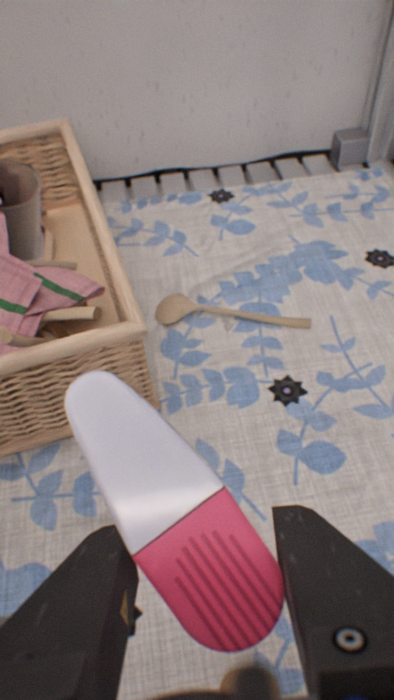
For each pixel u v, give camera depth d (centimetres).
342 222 64.6
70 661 12.7
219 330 53.9
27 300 46.6
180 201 69.1
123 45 61.3
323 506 41.3
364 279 57.9
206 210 67.5
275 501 41.7
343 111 72.0
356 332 52.9
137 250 62.9
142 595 37.6
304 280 58.2
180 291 57.9
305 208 66.9
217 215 66.7
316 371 49.9
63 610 15.5
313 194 68.8
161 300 57.1
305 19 63.0
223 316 55.1
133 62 63.1
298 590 15.0
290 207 67.1
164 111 68.4
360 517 40.6
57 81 63.4
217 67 64.3
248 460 44.1
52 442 46.1
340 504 41.3
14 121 66.1
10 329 45.4
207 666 34.6
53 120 66.9
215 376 50.1
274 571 17.6
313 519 18.6
